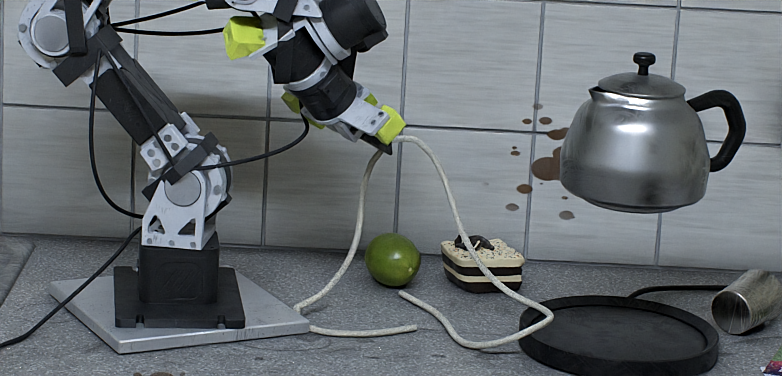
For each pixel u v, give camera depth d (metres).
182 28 2.384
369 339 2.156
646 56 2.077
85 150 2.418
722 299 2.230
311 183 2.428
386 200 2.433
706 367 2.111
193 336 2.101
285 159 2.421
